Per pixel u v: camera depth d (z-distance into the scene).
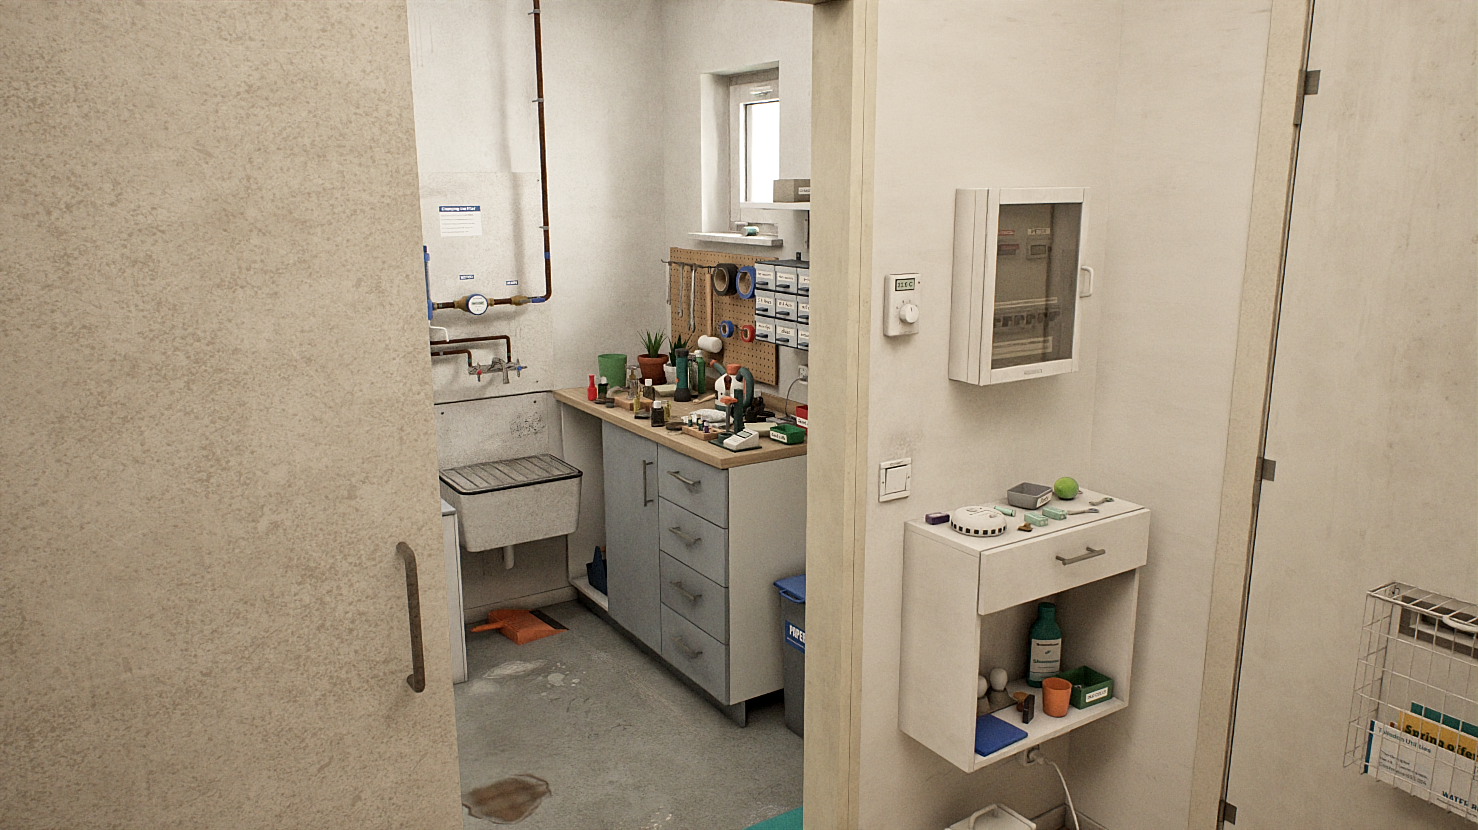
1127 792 2.580
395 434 1.560
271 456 1.470
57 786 1.399
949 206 2.152
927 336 2.185
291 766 1.566
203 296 1.387
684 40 3.890
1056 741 2.689
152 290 1.354
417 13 3.529
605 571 4.178
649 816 2.804
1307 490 2.105
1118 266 2.417
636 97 4.018
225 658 1.486
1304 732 2.174
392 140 1.481
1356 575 2.044
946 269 2.180
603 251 4.060
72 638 1.377
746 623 3.189
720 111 3.898
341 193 1.457
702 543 3.200
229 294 1.403
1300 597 2.145
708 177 3.922
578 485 3.805
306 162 1.425
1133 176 2.354
